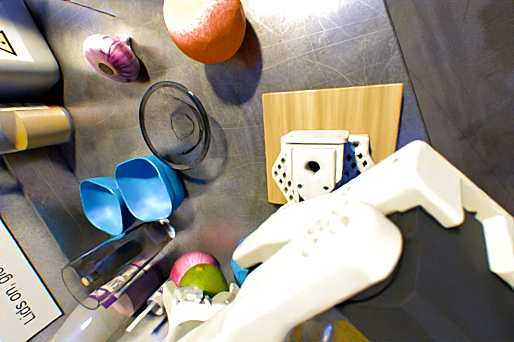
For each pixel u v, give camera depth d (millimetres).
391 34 198
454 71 834
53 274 395
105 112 365
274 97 238
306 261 50
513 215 901
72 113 398
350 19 205
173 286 235
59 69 375
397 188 57
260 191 300
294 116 236
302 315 52
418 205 56
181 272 323
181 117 311
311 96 224
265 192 297
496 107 821
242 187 309
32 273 371
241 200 316
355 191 74
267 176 271
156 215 347
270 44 238
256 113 268
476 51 795
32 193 393
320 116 226
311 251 51
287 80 243
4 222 365
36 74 343
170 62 291
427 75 867
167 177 309
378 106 205
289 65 237
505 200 896
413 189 54
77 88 373
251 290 64
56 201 418
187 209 363
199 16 182
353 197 71
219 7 185
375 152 218
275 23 230
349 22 206
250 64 252
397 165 63
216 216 344
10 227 369
